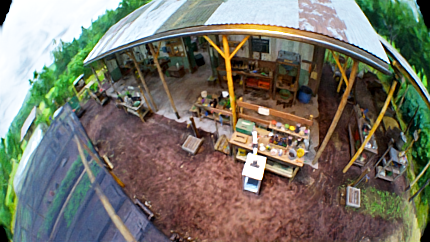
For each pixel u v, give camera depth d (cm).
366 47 89.4
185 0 302.6
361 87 437.6
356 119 270.3
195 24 203.3
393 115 249.1
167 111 550.9
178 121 501.2
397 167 144.8
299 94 445.0
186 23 215.9
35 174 166.9
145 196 338.2
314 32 126.9
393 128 217.2
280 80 456.9
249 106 288.3
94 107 785.1
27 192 124.3
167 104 581.7
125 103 541.6
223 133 430.1
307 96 418.6
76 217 96.4
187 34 206.4
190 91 608.3
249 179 300.2
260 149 278.9
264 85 509.2
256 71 476.6
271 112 267.8
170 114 535.0
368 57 91.0
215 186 331.0
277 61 386.2
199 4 246.7
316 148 331.7
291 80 454.1
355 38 99.3
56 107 1143.0
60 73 3917.9
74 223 90.3
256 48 465.7
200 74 690.8
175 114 494.4
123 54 916.0
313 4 149.4
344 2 135.2
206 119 480.6
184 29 214.7
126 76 964.4
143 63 859.8
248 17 168.3
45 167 172.3
